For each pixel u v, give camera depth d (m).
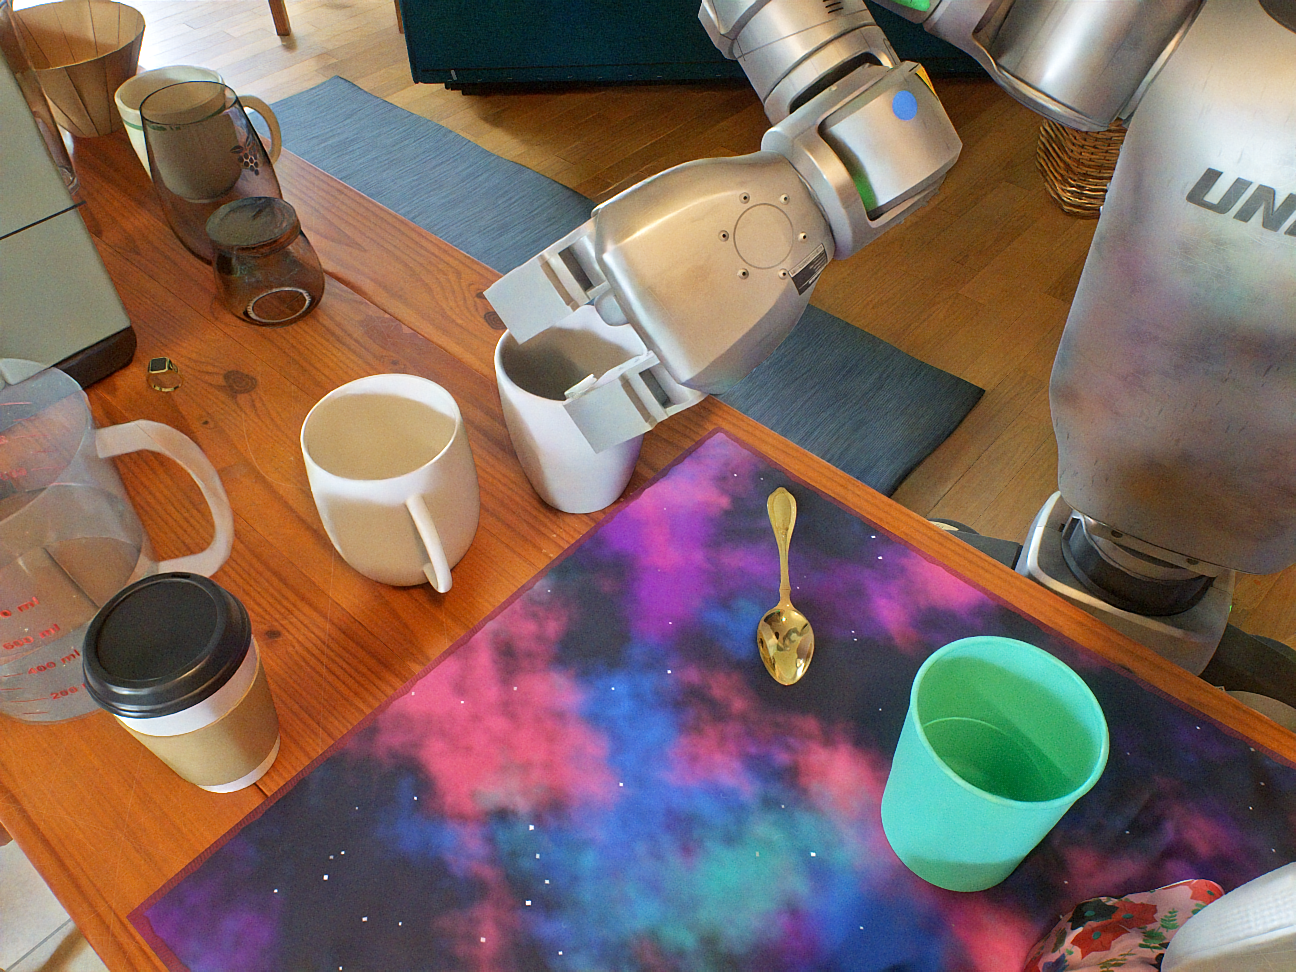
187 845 0.454
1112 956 0.369
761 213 0.378
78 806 0.466
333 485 0.476
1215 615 0.647
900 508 0.594
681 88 2.762
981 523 1.703
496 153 2.520
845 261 2.215
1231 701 0.508
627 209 0.371
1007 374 1.963
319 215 0.802
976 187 2.426
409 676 0.515
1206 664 0.653
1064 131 2.251
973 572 0.562
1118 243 0.481
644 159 2.505
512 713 0.500
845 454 1.800
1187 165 0.439
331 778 0.476
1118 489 0.572
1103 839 0.458
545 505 0.594
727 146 2.550
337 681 0.512
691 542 0.574
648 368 0.421
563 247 0.386
